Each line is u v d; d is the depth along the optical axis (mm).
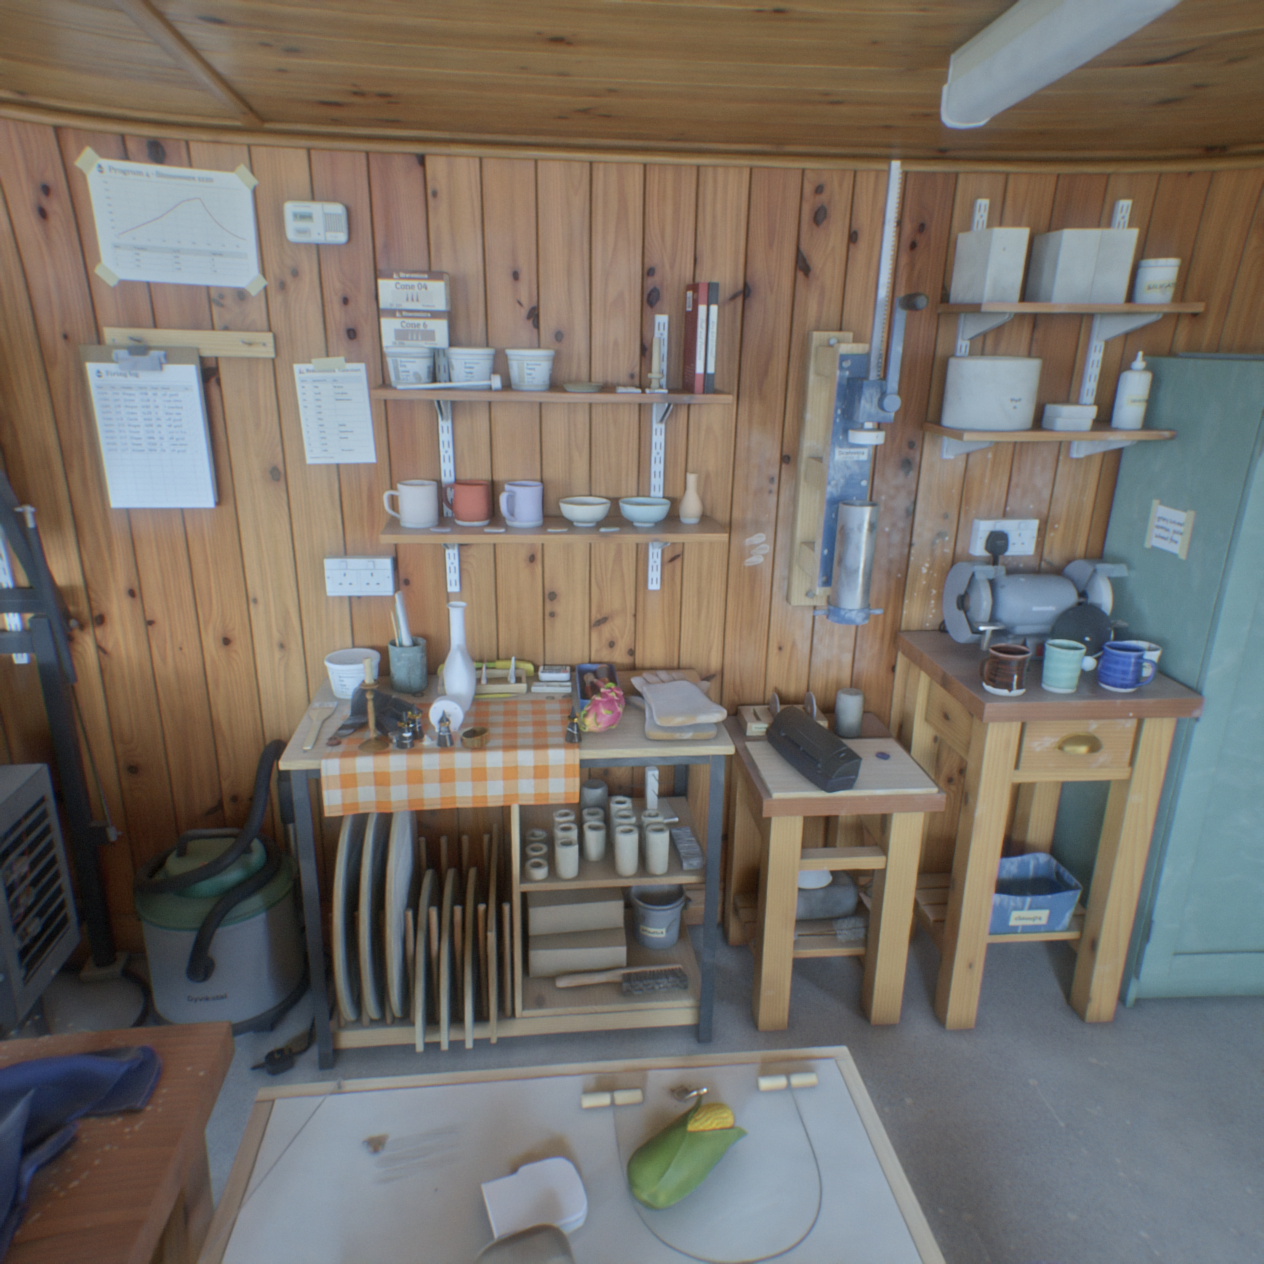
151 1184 872
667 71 1544
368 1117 1055
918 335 2222
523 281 2091
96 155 1936
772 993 2240
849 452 2046
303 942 2400
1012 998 2405
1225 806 2204
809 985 2430
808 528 2295
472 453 2195
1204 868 2254
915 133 1926
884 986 2269
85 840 2306
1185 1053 2249
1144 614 2275
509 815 2506
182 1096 964
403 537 2020
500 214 2044
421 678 2228
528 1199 943
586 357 2155
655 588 2331
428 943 2221
